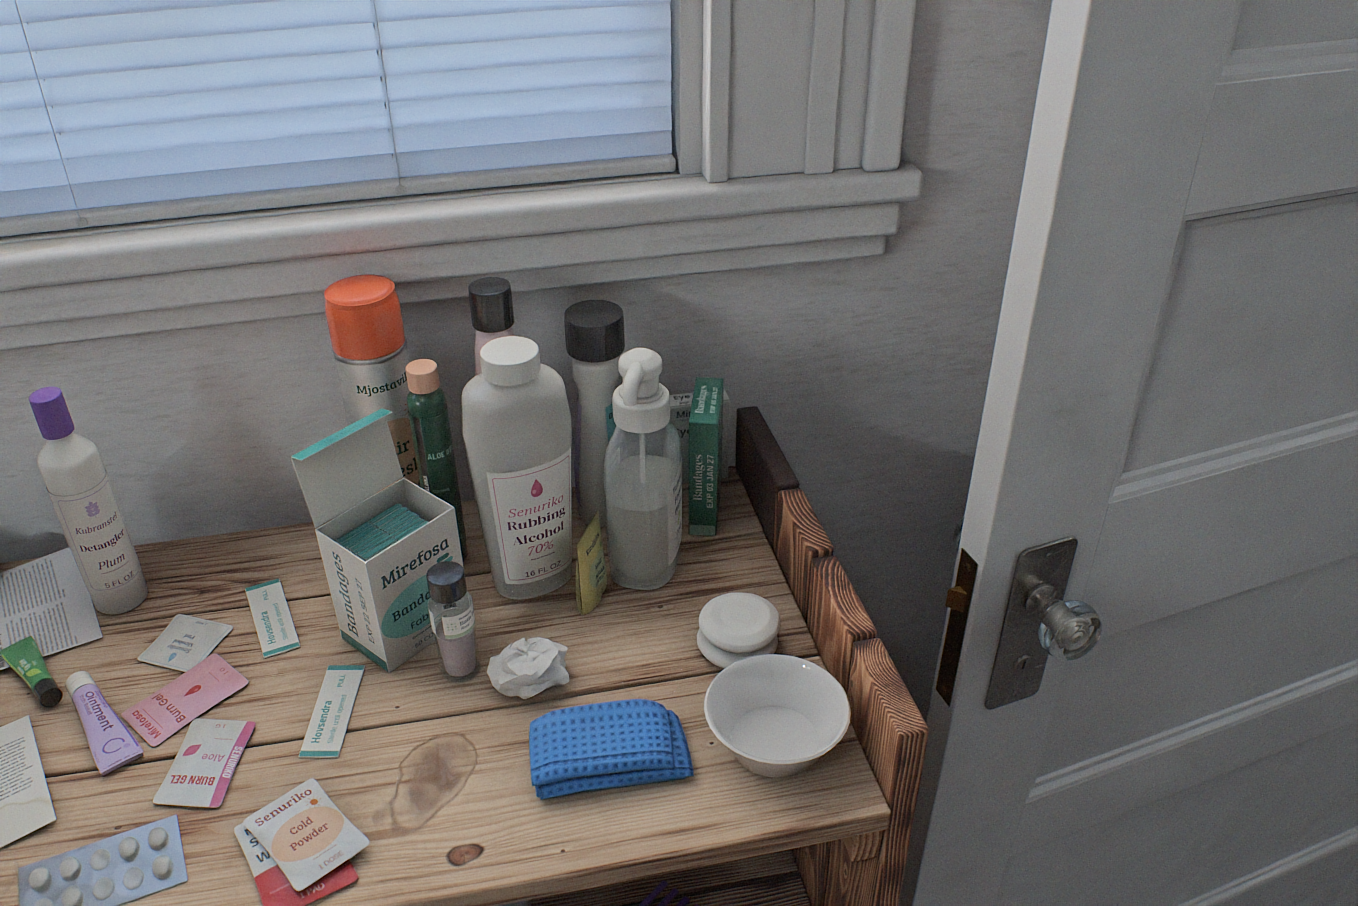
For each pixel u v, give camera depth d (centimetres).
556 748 69.6
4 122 73.6
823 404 100.5
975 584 87.9
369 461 76.9
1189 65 67.1
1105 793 114.2
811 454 103.4
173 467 89.9
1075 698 104.0
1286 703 118.9
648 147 84.7
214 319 81.8
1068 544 88.1
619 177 85.0
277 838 65.4
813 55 79.9
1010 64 85.9
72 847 65.7
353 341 78.0
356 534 76.6
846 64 81.3
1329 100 73.0
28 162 75.3
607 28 79.0
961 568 89.2
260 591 84.4
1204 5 65.1
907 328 97.8
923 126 87.3
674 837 66.6
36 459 86.8
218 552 88.4
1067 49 64.9
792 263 89.8
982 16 83.2
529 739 70.8
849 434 103.1
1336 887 158.1
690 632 81.0
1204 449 90.5
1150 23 64.4
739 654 77.2
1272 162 74.1
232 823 67.3
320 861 64.2
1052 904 127.0
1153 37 65.1
